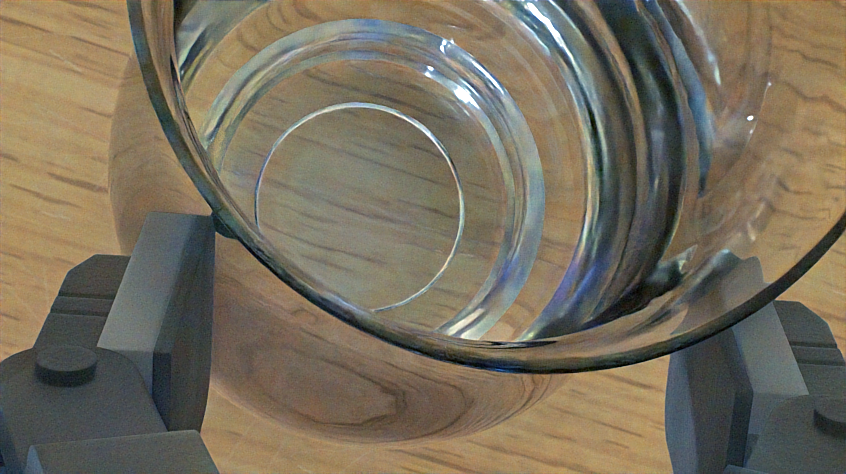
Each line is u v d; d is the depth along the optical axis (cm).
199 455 14.1
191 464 14.0
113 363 16.6
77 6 31.5
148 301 18.0
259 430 31.0
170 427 17.4
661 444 31.9
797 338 19.3
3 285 30.7
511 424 31.6
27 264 30.8
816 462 15.8
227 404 31.0
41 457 13.9
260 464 30.9
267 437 31.0
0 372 16.2
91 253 31.0
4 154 31.0
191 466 13.9
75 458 13.9
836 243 32.8
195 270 18.8
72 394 16.0
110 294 19.1
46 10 31.4
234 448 30.9
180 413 18.2
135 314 17.8
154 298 18.1
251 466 30.9
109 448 14.1
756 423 17.3
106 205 31.1
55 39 31.3
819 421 16.3
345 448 31.1
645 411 31.9
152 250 19.2
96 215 31.1
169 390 17.2
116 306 17.9
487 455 31.5
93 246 31.0
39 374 16.1
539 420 31.7
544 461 31.6
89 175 31.1
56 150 31.1
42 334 18.2
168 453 14.1
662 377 32.1
